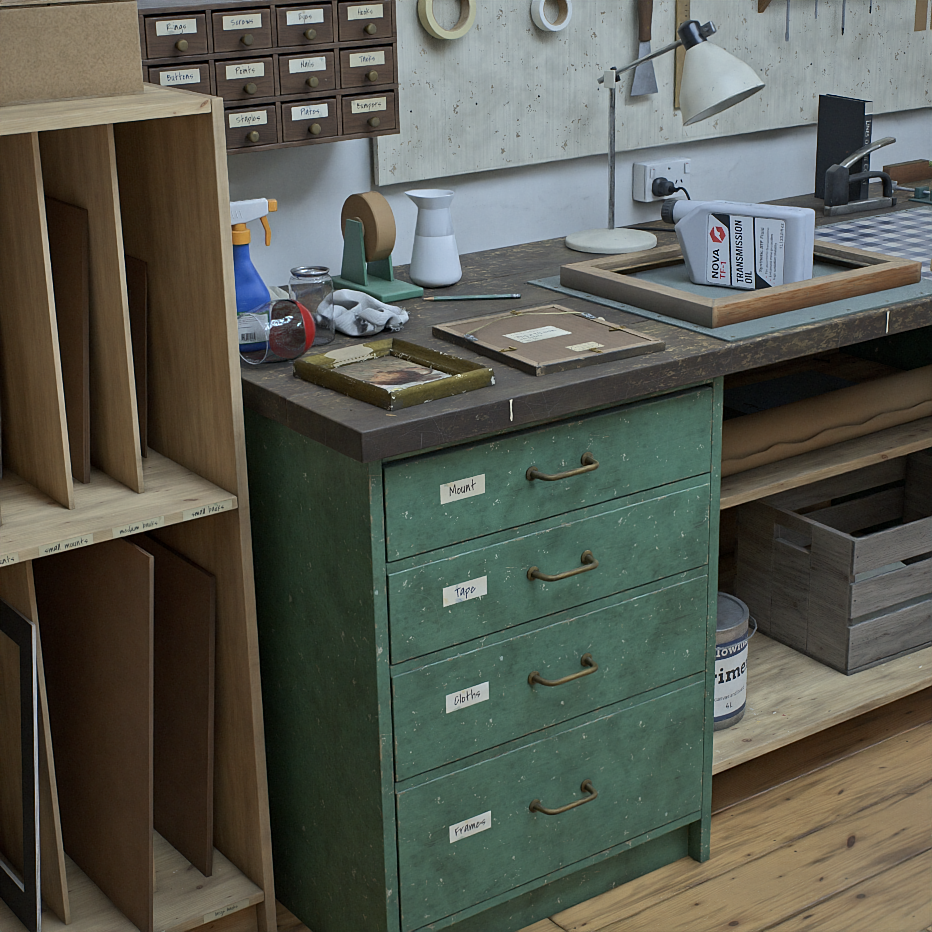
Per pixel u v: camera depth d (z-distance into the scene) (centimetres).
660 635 274.5
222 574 261.8
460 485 243.3
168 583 275.5
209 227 241.8
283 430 251.1
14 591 252.9
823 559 327.4
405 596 242.7
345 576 245.1
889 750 330.1
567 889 281.8
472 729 256.5
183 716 277.0
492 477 246.3
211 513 250.2
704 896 285.6
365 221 293.8
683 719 282.7
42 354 244.1
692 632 278.6
